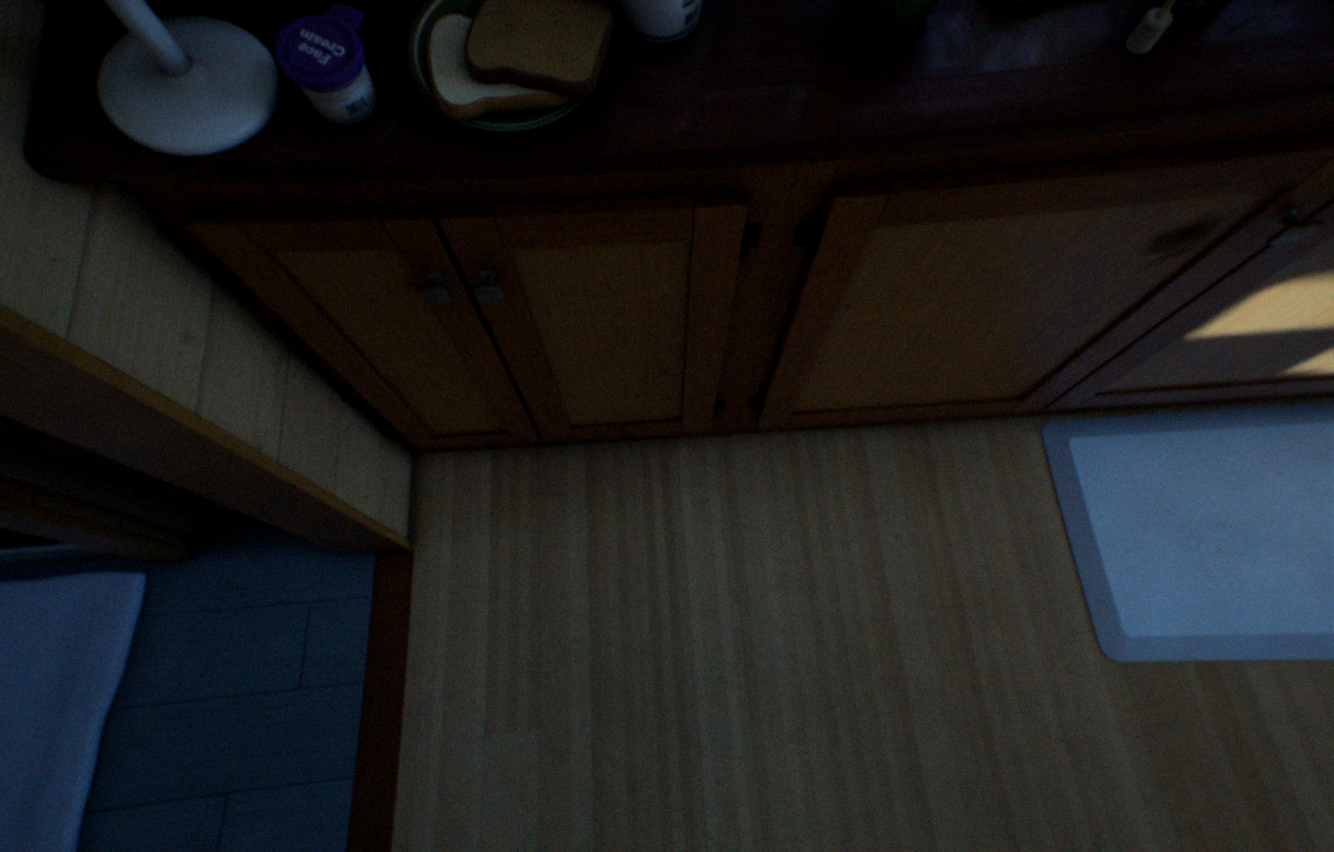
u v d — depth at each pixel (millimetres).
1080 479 1503
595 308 984
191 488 1010
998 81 683
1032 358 1239
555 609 1428
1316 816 1329
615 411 1335
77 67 682
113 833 1314
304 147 661
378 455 1343
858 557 1461
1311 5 700
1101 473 1507
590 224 804
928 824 1312
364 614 1423
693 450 1535
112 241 738
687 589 1440
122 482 1299
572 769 1338
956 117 671
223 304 901
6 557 1402
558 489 1507
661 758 1343
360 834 1304
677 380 1222
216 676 1390
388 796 1324
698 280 922
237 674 1391
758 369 1234
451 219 785
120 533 1286
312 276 883
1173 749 1356
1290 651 1407
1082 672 1395
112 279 732
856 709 1370
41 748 1342
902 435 1545
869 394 1338
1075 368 1274
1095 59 688
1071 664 1399
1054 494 1504
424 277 882
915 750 1349
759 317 1065
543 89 641
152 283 785
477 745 1351
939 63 690
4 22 659
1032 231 893
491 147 663
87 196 715
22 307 637
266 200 778
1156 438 1531
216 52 671
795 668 1393
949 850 1301
